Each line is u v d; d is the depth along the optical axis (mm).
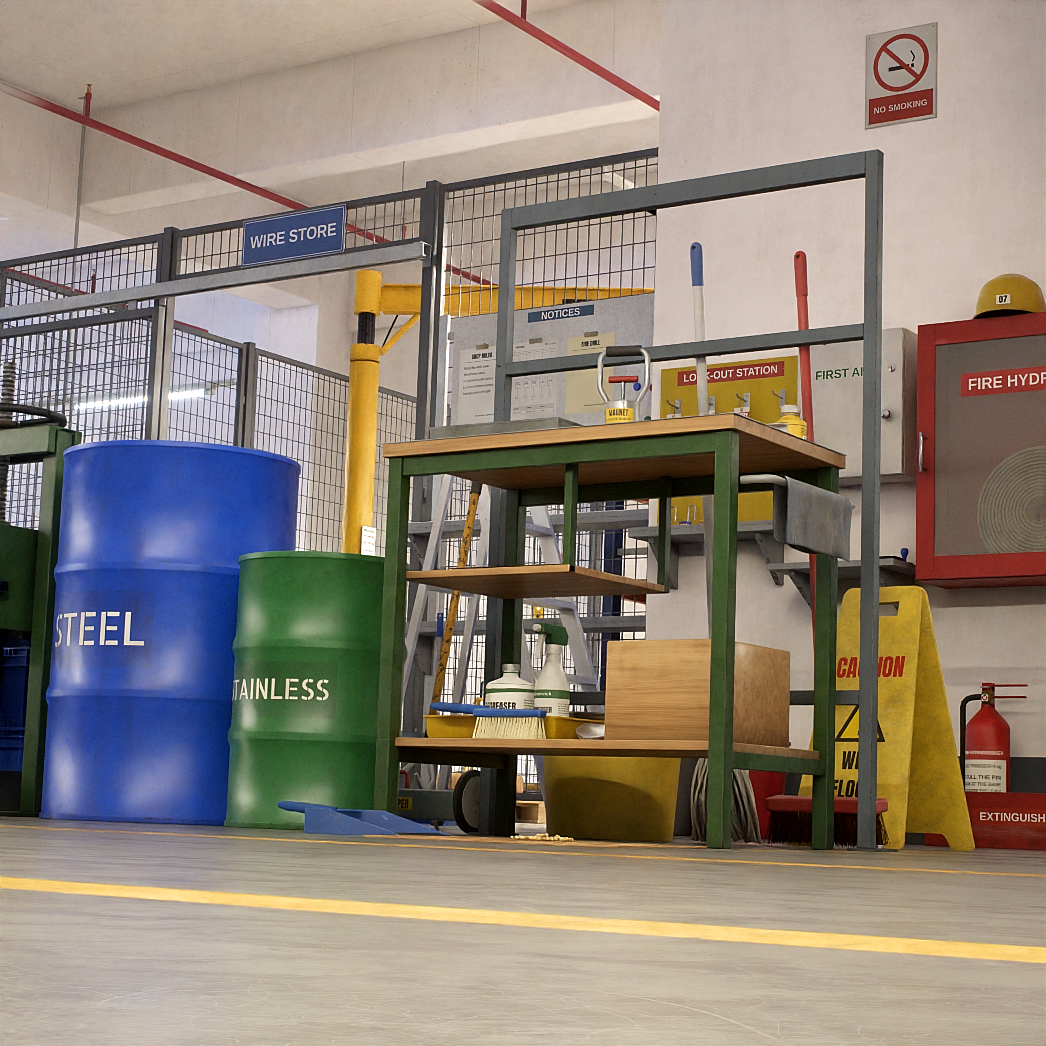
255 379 11405
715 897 1391
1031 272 6298
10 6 11843
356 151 12287
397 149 12193
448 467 4288
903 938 959
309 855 2169
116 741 4695
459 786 4736
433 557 6898
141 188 13270
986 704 6036
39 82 13091
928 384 6183
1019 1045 497
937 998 627
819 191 6747
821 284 6697
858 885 1786
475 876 1662
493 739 4151
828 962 774
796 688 6551
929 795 4873
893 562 6101
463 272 14267
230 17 11898
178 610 4734
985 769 5966
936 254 6484
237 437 11264
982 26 6501
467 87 11878
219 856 1996
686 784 6471
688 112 7074
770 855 3252
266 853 2189
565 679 4315
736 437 3934
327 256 8619
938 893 1641
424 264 8300
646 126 13525
